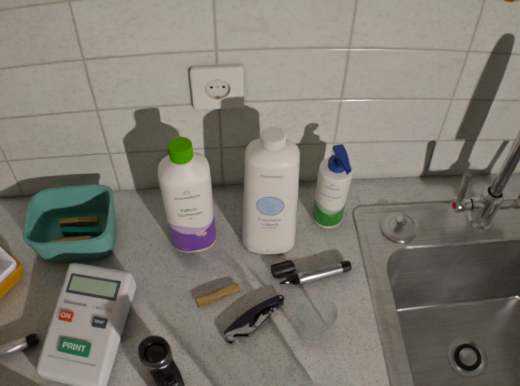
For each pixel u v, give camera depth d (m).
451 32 0.693
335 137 0.852
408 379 0.686
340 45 0.704
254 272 0.807
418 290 0.955
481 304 1.012
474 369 0.915
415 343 0.955
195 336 0.730
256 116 0.801
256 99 0.774
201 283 0.791
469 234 0.860
